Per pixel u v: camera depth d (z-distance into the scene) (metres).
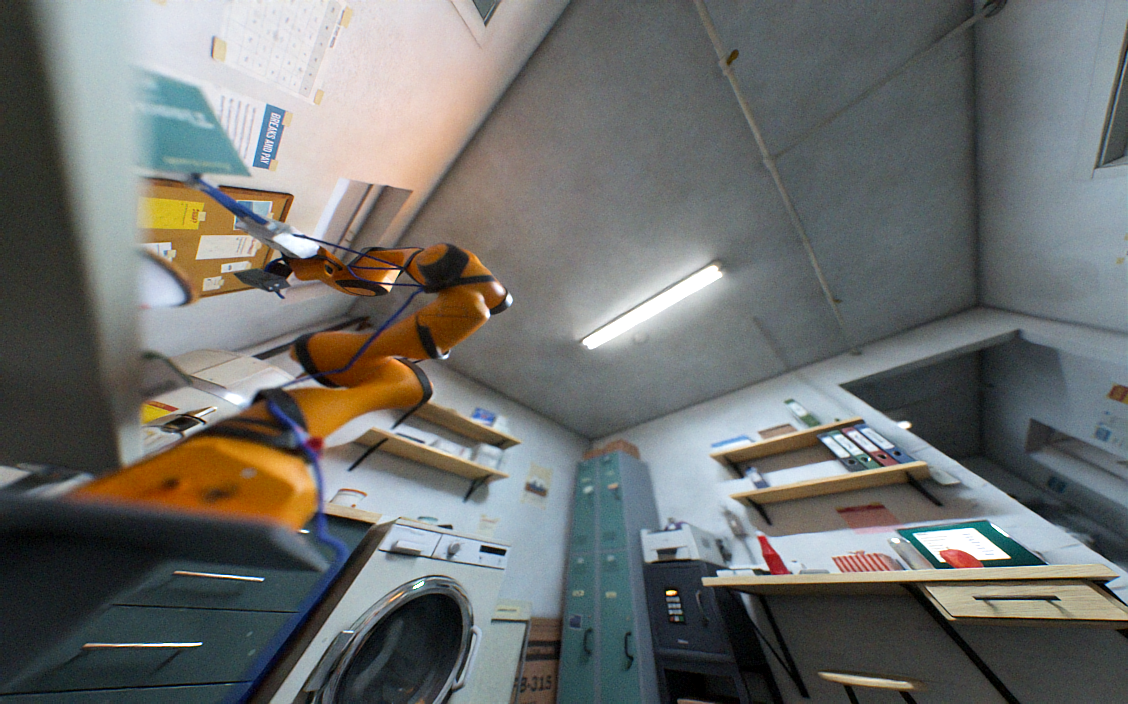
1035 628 0.898
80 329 0.193
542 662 1.378
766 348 2.104
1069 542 0.974
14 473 0.621
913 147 1.210
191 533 0.184
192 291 0.351
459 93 0.971
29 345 0.208
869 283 1.684
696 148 1.242
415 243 1.613
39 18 0.089
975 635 0.951
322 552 0.886
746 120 1.167
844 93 1.098
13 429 0.317
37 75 0.099
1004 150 1.140
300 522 0.295
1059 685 0.816
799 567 1.180
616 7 0.966
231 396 0.972
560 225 1.507
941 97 1.095
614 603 1.398
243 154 0.665
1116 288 1.183
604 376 2.419
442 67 0.837
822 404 1.897
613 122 1.188
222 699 0.627
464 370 2.434
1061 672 0.827
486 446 1.868
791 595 1.294
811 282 1.694
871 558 0.981
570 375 2.427
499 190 1.395
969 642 0.948
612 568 1.544
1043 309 1.479
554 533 2.036
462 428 1.974
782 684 1.119
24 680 0.514
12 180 0.125
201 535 0.188
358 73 0.688
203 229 0.744
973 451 3.119
